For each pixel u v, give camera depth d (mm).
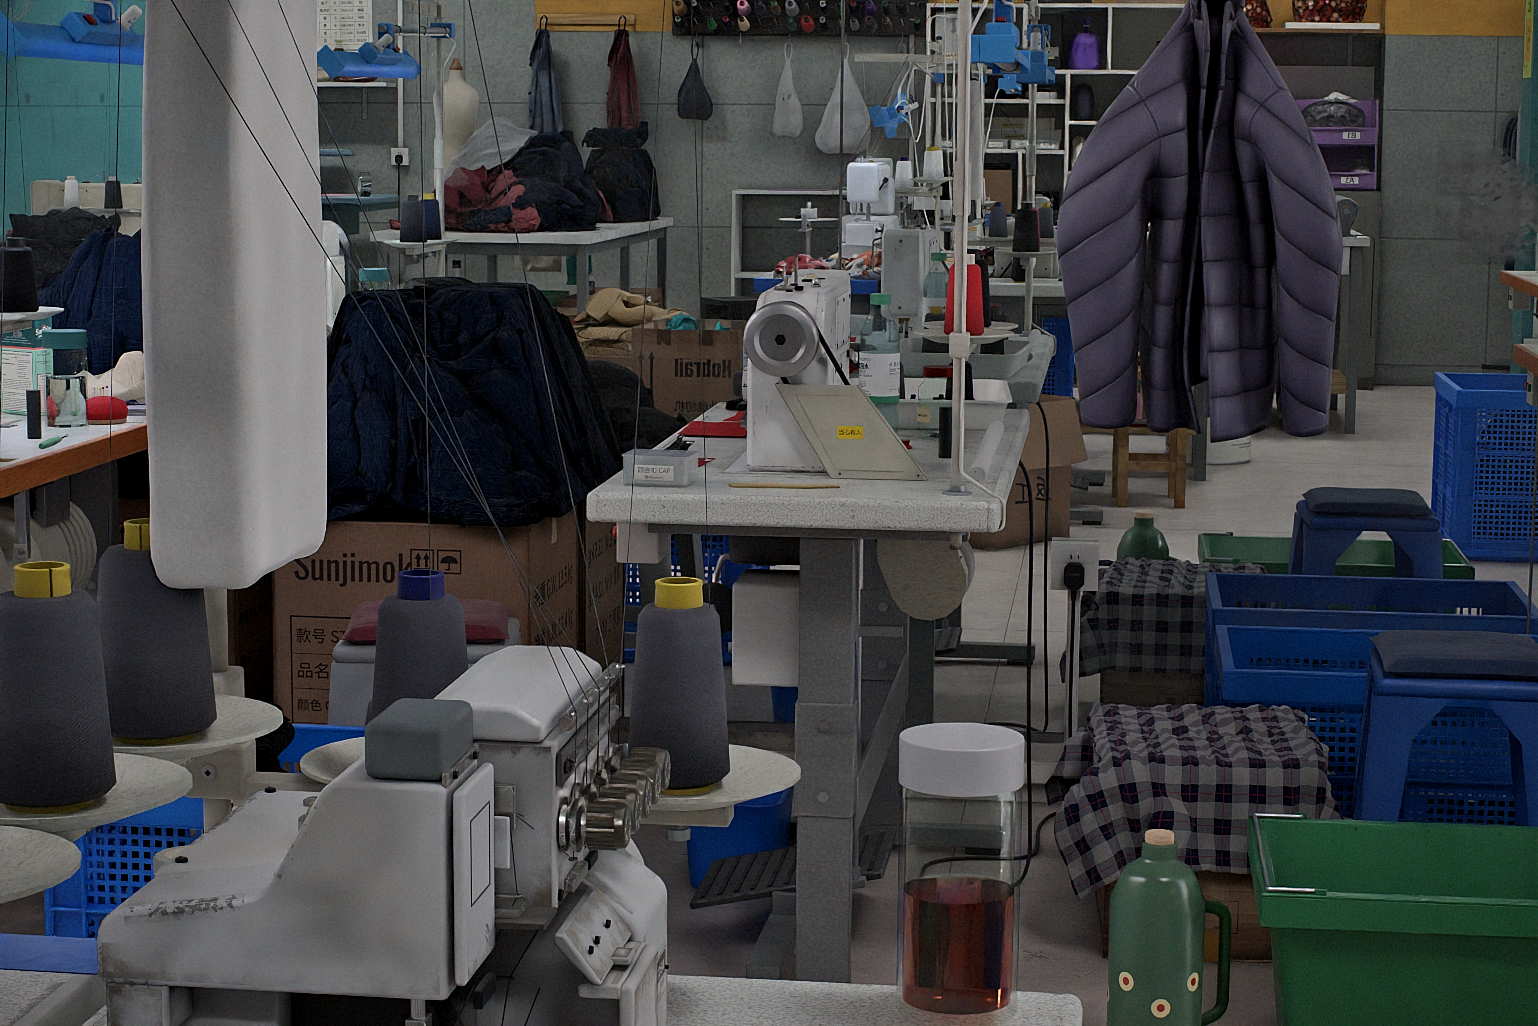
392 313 4819
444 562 4733
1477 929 3479
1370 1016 3549
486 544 4720
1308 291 4709
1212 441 4769
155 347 1393
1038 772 5080
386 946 1081
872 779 4046
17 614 1271
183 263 1389
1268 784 4086
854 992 1575
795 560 3895
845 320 4101
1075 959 4152
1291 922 3509
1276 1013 3863
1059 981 4046
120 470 4997
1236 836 4102
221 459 1398
